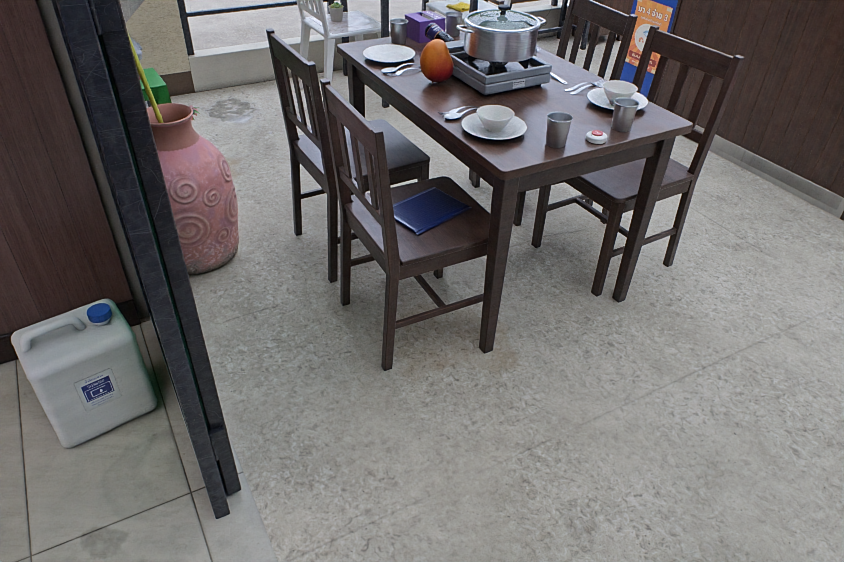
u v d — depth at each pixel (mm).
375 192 1857
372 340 2319
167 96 3021
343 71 4383
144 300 2342
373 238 2034
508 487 1850
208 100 3986
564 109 2129
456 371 2209
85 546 1675
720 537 1744
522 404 2099
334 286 2560
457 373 2201
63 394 1784
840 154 2993
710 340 2368
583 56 4828
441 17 2628
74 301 2191
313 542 1700
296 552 1677
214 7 5582
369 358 2247
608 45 2712
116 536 1699
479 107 2117
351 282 2583
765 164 3339
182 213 2378
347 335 2337
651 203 2252
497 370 2218
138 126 1119
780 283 2656
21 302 2103
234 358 2229
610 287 2603
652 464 1926
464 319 2424
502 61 2148
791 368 2264
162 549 1674
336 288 2550
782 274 2706
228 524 1735
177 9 3764
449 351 2285
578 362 2259
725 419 2072
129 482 1829
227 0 5766
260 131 3659
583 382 2184
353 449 1940
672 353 2308
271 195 3103
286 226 2892
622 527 1759
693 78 3582
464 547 1701
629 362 2266
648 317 2462
